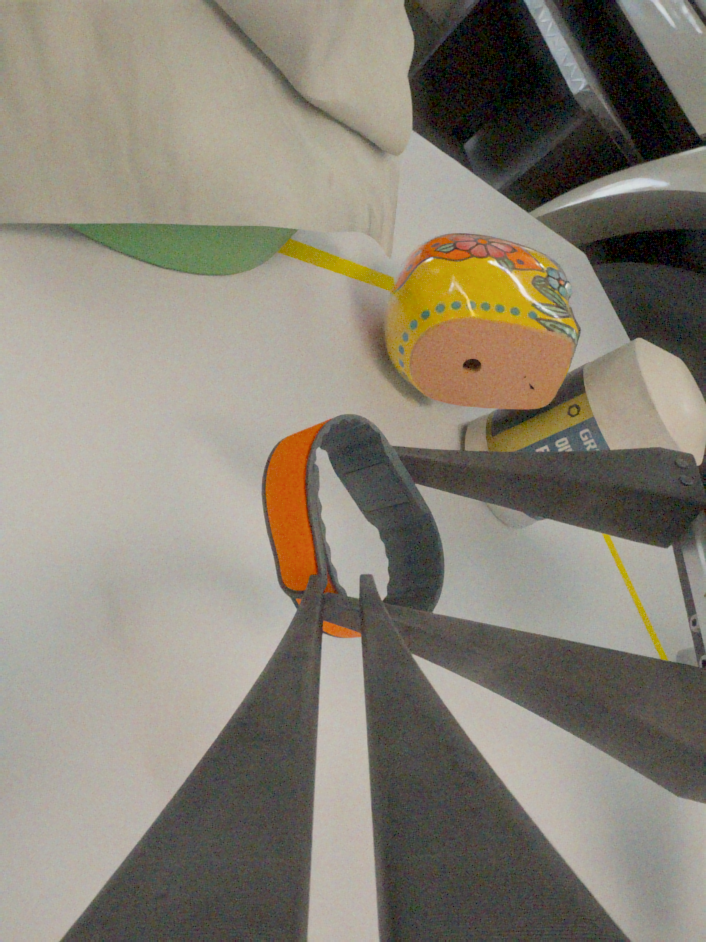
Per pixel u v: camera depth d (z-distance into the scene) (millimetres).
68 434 230
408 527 224
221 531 261
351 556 313
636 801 410
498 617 388
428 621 166
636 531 217
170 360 283
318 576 158
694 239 1957
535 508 218
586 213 1458
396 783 81
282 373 338
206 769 84
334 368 377
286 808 77
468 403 400
